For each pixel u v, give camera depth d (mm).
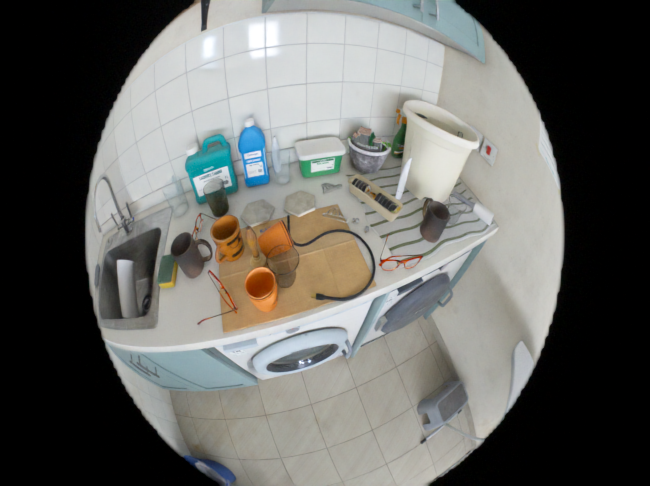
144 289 725
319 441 910
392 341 1326
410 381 1141
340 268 581
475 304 924
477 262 893
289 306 509
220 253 561
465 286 1001
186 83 506
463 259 924
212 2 298
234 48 505
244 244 618
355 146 789
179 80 481
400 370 1196
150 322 424
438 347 1271
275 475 699
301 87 705
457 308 1080
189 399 941
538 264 466
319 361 984
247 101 667
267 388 1110
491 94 541
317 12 499
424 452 764
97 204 479
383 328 970
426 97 882
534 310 467
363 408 1051
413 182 764
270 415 999
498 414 482
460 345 1052
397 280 565
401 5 322
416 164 710
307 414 1025
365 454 838
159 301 475
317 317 523
